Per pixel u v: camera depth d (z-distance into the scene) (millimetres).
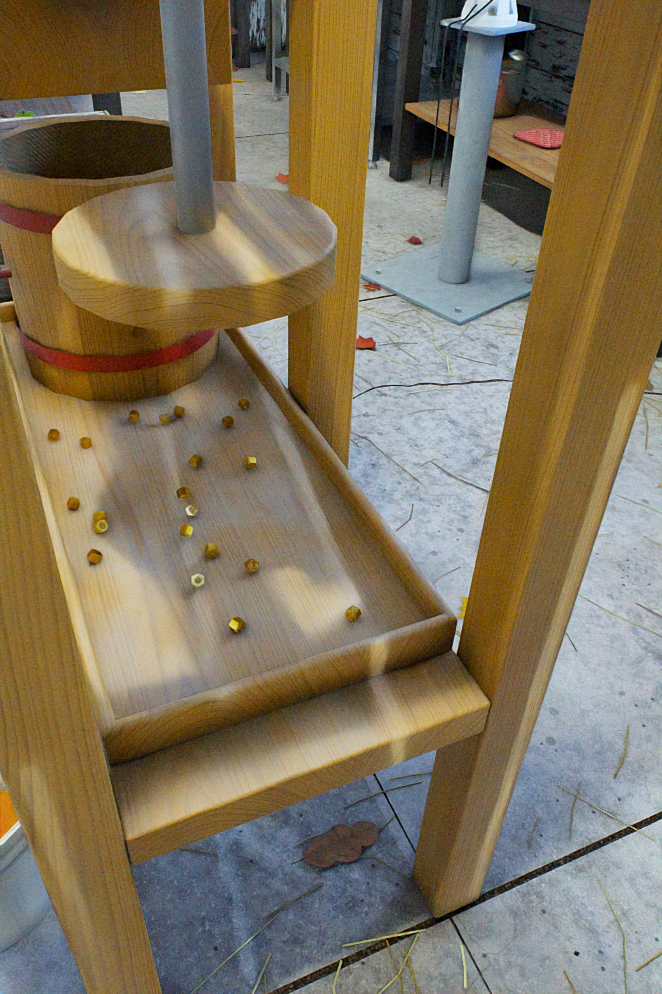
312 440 1053
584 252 530
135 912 759
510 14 2141
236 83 4550
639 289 538
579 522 672
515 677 786
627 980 1051
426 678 818
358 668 794
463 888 1073
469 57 2219
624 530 1729
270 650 813
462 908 1118
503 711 818
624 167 482
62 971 1039
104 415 1122
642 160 475
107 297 631
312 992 1030
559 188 538
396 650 802
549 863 1167
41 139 1141
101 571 891
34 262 1036
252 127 3909
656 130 466
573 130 514
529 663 781
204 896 1119
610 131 486
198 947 1067
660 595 1584
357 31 829
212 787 719
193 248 669
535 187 3371
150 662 797
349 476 985
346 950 1069
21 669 516
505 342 2346
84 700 557
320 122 870
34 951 1056
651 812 1232
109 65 883
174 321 629
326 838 1181
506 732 849
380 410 2055
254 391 1180
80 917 725
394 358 2257
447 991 1035
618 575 1623
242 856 1163
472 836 979
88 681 745
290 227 710
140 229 696
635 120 466
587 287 535
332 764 744
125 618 840
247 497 995
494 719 821
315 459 1058
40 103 3108
